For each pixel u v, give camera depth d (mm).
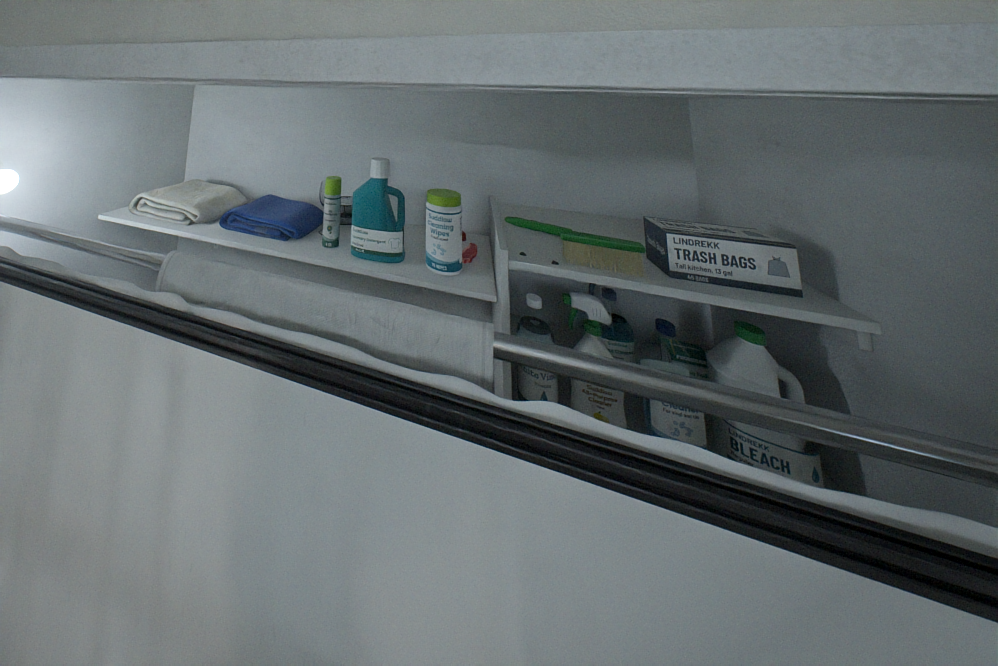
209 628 366
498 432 279
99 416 449
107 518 423
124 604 397
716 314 969
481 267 968
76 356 466
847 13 291
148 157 1470
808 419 293
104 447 442
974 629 219
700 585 256
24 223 644
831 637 229
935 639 220
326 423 359
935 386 509
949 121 491
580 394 741
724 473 259
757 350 679
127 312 414
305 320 434
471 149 1264
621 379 334
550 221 1027
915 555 206
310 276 1383
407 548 312
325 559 340
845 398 634
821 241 674
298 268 1404
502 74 359
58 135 1151
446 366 375
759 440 643
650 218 797
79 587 421
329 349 369
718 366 699
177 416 405
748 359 675
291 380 338
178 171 1619
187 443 396
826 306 623
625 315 1052
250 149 1562
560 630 279
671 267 709
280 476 362
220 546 375
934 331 510
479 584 296
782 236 759
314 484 354
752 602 244
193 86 1712
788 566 241
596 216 1089
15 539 463
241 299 464
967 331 476
